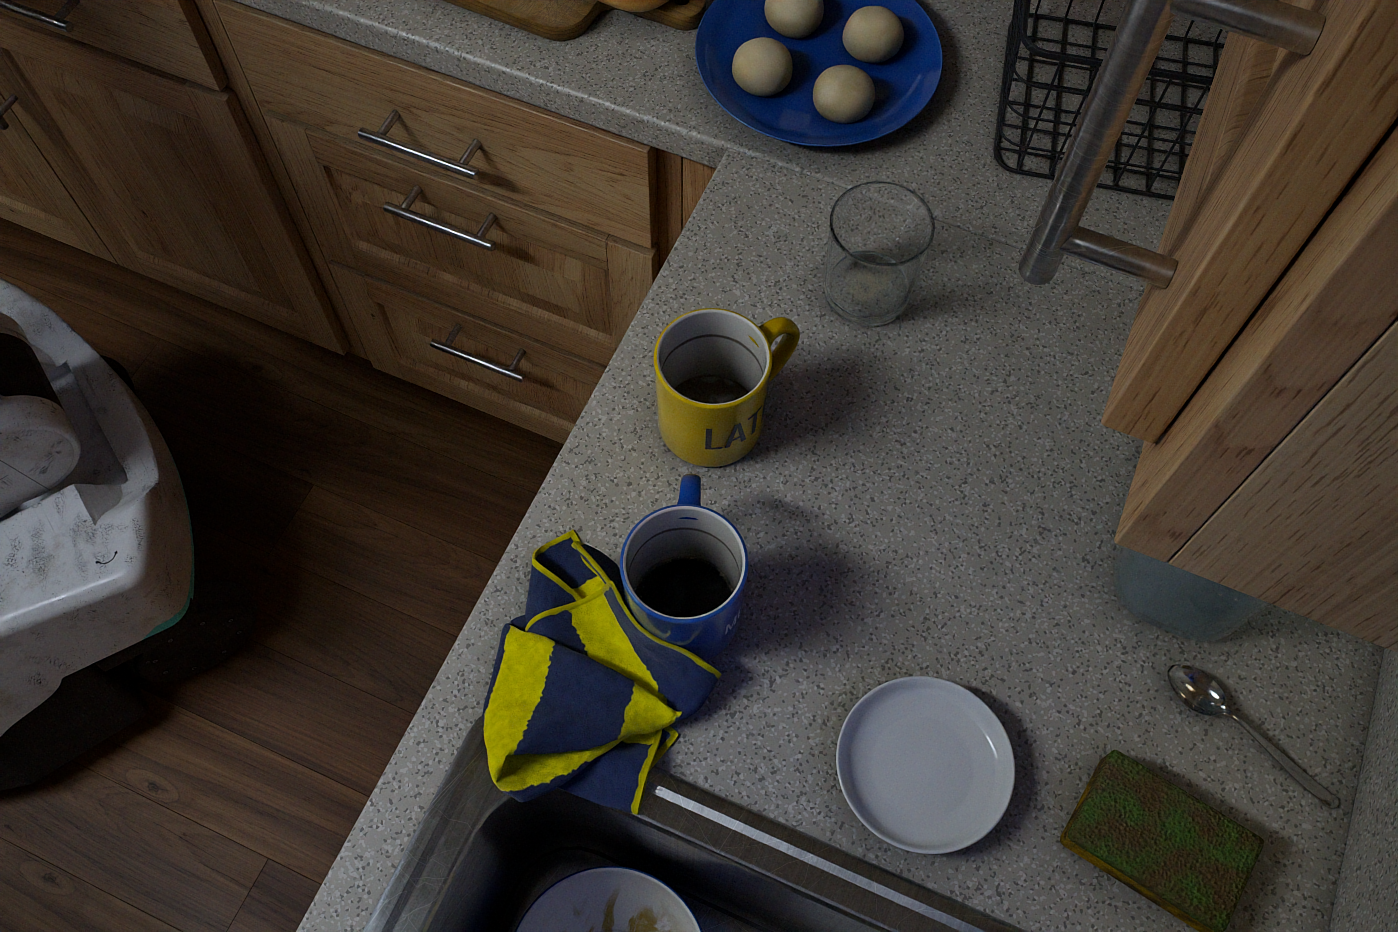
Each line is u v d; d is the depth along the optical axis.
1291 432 0.326
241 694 1.783
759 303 1.000
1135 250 0.369
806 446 0.942
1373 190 0.264
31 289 2.095
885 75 1.103
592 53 1.121
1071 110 1.096
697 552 0.873
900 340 0.986
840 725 0.845
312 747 1.750
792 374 0.970
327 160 1.409
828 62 1.111
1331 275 0.274
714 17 1.117
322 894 0.792
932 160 1.069
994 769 0.822
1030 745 0.841
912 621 0.880
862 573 0.896
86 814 1.704
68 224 1.907
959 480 0.930
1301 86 0.280
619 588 0.856
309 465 1.950
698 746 0.838
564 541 0.902
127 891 1.659
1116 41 0.306
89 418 1.643
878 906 0.790
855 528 0.912
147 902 1.653
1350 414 0.310
